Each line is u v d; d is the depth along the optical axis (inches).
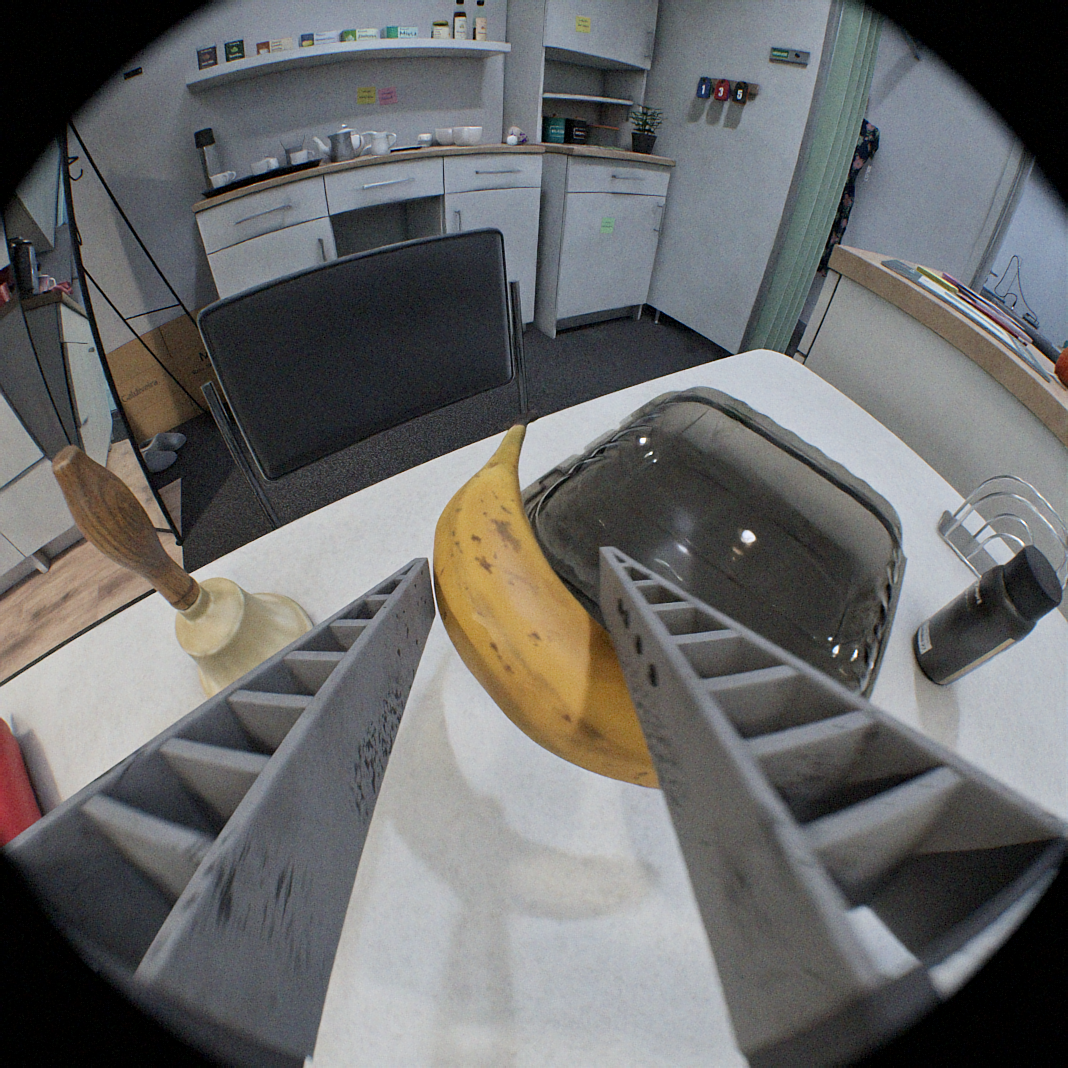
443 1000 4.42
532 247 62.00
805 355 20.98
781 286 58.51
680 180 59.60
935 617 8.38
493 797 6.99
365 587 9.59
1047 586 5.05
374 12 29.24
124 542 4.29
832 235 70.61
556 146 49.29
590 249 64.18
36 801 4.34
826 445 14.20
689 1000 4.40
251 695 2.01
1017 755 6.43
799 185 43.91
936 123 34.94
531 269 65.26
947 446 15.04
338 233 55.88
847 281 16.04
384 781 6.99
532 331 77.80
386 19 31.04
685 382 15.84
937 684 8.21
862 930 4.72
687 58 41.36
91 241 30.49
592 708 3.62
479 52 38.77
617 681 3.80
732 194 53.55
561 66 48.70
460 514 4.72
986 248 42.48
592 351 73.91
